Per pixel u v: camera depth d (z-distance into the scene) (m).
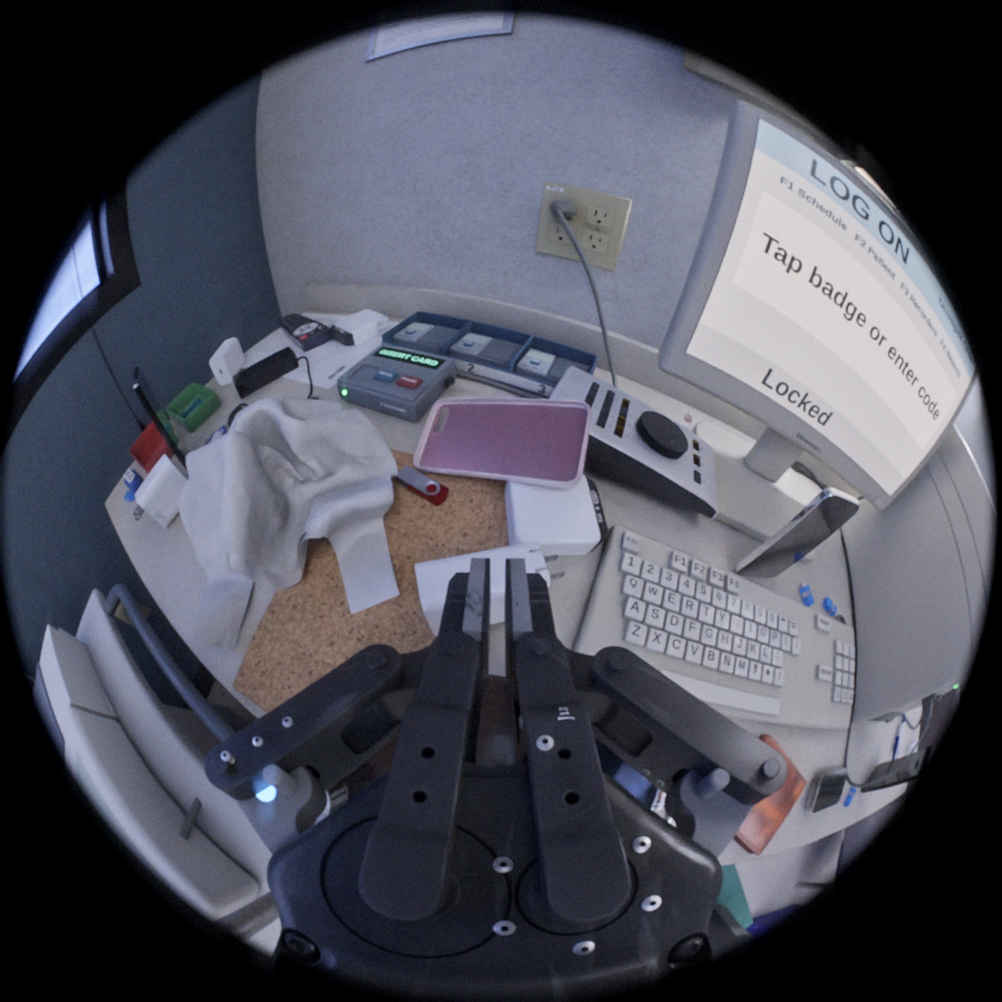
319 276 0.512
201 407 0.341
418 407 0.351
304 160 0.278
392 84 0.149
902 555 0.182
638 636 0.230
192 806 0.087
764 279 0.169
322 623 0.231
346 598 0.246
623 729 0.072
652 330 0.402
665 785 0.055
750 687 0.208
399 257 0.444
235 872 0.061
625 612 0.241
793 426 0.255
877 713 0.130
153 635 0.167
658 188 0.233
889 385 0.140
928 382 0.089
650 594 0.250
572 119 0.186
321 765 0.053
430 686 0.066
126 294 0.203
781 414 0.255
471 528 0.291
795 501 0.339
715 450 0.370
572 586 0.274
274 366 0.395
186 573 0.237
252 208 0.353
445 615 0.094
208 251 0.332
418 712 0.055
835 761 0.148
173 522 0.265
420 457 0.325
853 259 0.089
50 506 0.164
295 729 0.051
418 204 0.353
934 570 0.112
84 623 0.132
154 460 0.285
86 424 0.231
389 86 0.153
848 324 0.140
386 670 0.069
